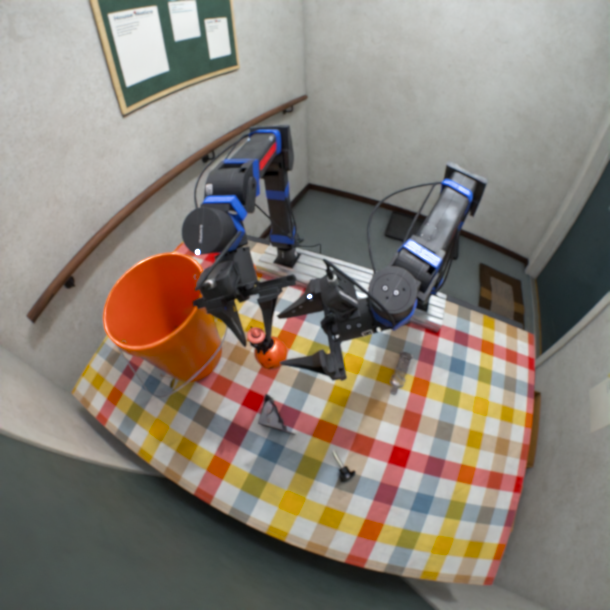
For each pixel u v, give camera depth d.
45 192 0.564
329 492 0.568
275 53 1.202
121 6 0.391
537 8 0.540
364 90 1.531
